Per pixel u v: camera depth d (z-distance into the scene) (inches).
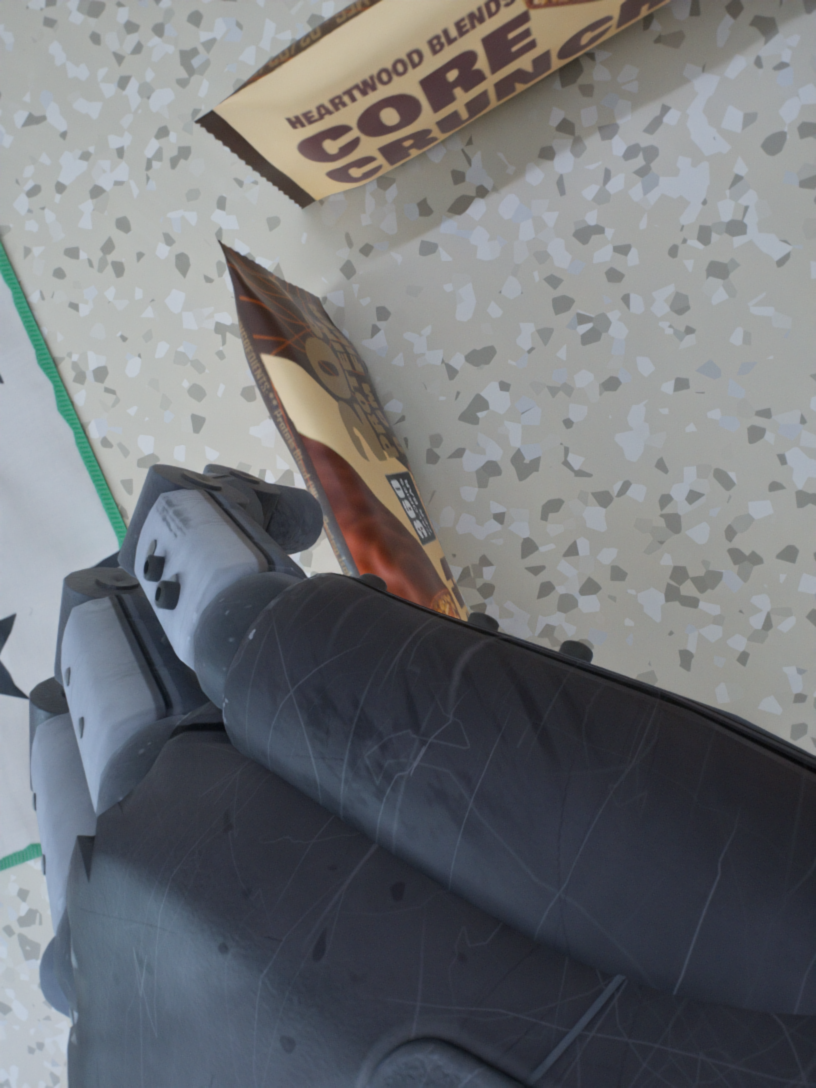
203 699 3.01
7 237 9.92
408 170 8.67
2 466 10.24
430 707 2.07
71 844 3.16
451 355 8.76
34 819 10.67
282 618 2.30
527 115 8.33
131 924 2.33
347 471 6.85
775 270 7.92
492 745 1.98
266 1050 2.05
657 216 8.13
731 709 8.44
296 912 2.06
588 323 8.39
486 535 8.87
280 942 2.05
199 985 2.17
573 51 7.67
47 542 10.19
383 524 7.00
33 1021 11.06
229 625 2.44
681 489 8.34
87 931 2.53
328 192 8.76
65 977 2.79
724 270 8.03
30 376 10.01
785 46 7.70
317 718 2.16
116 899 2.37
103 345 9.76
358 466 7.06
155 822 2.36
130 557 3.47
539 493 8.69
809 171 7.76
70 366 9.90
